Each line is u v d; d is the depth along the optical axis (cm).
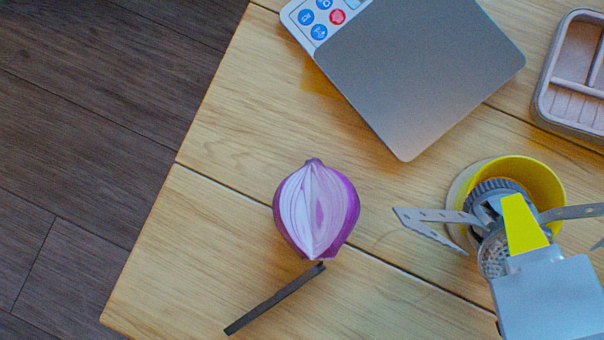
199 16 153.4
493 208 43.0
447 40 71.2
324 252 68.6
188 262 74.8
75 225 153.2
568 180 71.3
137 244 75.5
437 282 72.0
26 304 153.2
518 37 72.8
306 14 73.8
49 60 156.3
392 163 73.3
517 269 33.7
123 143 153.3
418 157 73.0
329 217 68.5
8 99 156.7
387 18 72.0
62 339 151.8
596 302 29.7
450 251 72.1
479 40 70.9
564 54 71.7
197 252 74.8
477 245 43.6
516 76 72.5
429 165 72.9
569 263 32.1
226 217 74.7
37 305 152.9
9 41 157.5
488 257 40.6
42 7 157.3
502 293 32.1
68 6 156.6
